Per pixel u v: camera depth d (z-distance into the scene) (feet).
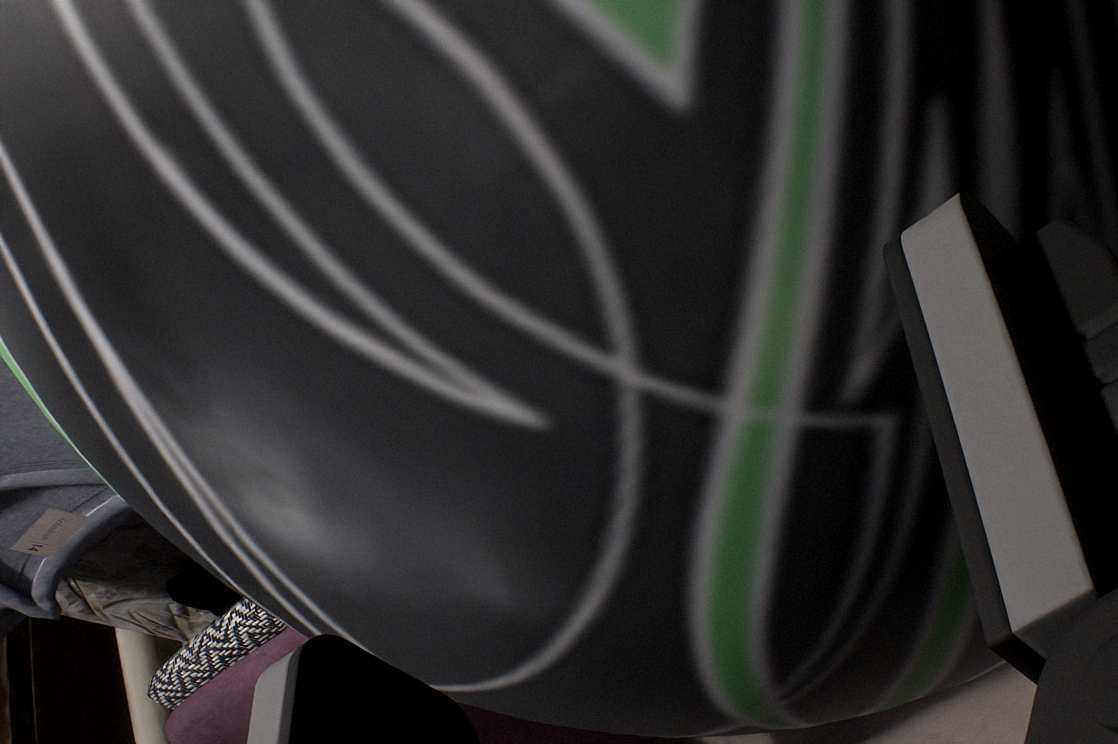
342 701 0.426
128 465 0.587
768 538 0.503
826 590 0.530
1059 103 0.412
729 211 0.419
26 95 0.463
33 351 0.568
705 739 3.475
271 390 0.491
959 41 0.397
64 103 0.455
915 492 0.494
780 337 0.444
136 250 0.475
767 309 0.438
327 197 0.433
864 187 0.416
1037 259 0.307
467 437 0.480
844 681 0.603
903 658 0.591
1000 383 0.277
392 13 0.399
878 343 0.448
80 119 0.454
